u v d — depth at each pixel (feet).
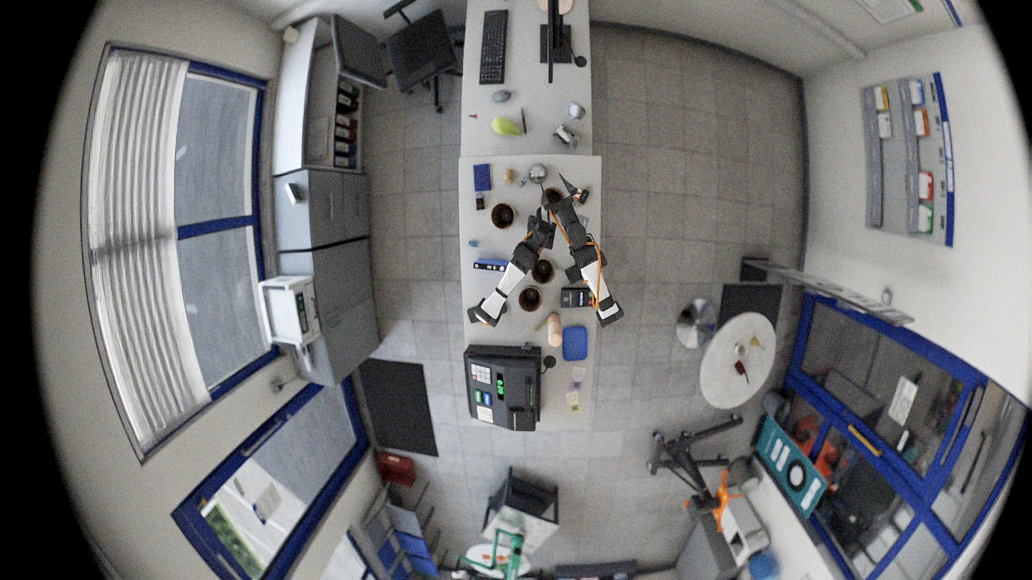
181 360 2.547
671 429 8.682
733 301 7.694
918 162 2.256
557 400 5.162
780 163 6.748
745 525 7.291
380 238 7.747
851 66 3.614
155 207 1.905
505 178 4.200
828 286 4.451
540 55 4.420
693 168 7.012
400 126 7.077
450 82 6.800
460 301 8.026
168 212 2.242
